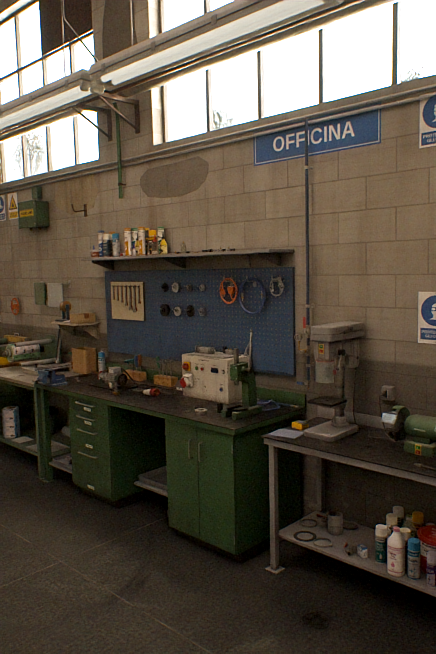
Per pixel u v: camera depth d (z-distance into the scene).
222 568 3.679
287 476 4.013
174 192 4.807
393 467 2.966
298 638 2.972
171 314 4.937
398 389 3.586
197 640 2.975
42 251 6.336
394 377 3.597
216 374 4.238
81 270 5.852
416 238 3.421
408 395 3.544
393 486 3.670
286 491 4.014
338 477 3.949
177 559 3.807
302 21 3.494
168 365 5.061
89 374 5.533
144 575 3.618
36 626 3.126
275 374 4.246
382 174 3.531
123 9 5.041
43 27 6.091
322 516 3.849
